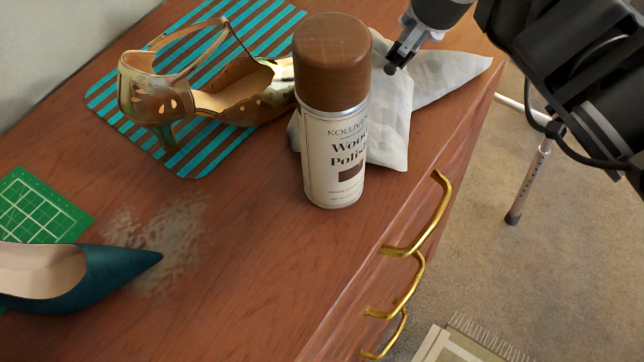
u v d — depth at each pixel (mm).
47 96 695
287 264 541
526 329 1354
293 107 652
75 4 663
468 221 1525
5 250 500
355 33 409
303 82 419
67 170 610
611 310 1374
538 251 1469
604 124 337
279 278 533
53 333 508
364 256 544
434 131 627
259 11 744
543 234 1497
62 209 579
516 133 1689
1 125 656
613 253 1460
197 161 609
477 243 1487
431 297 1407
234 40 714
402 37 552
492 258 1462
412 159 606
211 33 723
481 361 1309
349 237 555
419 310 1389
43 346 501
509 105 1195
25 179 602
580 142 355
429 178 727
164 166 609
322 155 489
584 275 1428
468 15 733
